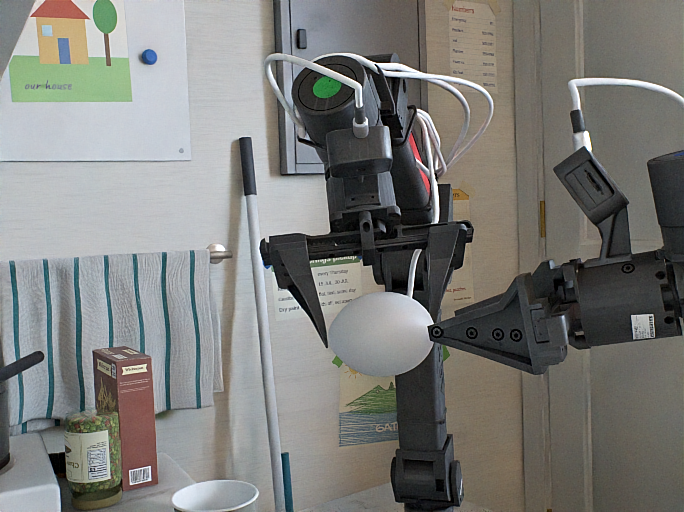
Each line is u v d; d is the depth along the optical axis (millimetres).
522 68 1919
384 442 1806
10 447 1129
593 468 1822
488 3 1906
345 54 663
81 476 1059
